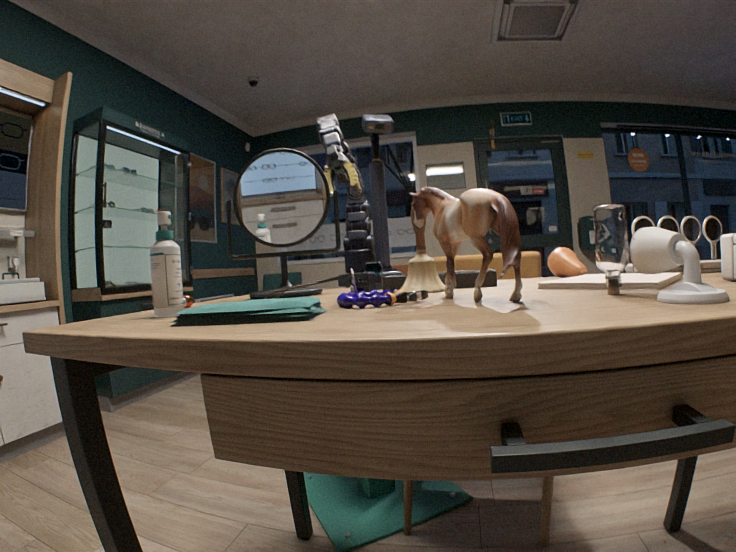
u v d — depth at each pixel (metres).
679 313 0.211
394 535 0.935
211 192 3.507
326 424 0.246
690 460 0.693
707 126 3.218
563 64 2.913
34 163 1.501
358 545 0.884
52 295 1.492
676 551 0.636
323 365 0.235
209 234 3.476
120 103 2.234
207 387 0.265
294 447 0.253
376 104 3.906
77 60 1.773
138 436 1.571
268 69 2.904
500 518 0.961
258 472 1.319
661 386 0.199
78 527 0.819
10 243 1.451
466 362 0.217
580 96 3.514
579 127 3.581
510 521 0.938
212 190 3.524
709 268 0.570
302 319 0.330
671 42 2.234
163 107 2.724
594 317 0.236
